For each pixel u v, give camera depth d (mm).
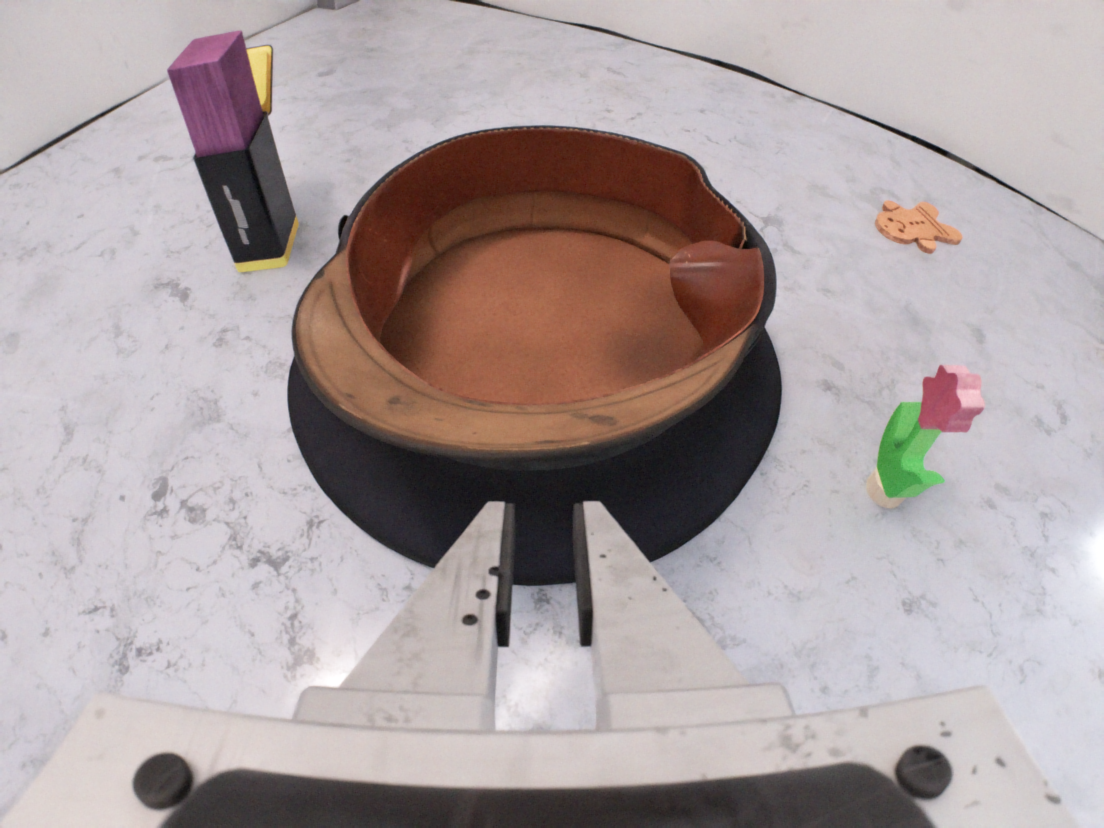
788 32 487
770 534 261
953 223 414
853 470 282
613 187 331
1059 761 200
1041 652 229
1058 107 394
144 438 272
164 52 494
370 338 211
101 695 57
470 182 322
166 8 472
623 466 239
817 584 248
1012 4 369
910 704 61
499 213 355
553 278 341
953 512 270
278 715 206
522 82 492
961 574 252
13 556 229
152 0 456
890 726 58
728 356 210
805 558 255
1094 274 402
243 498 257
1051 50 372
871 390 311
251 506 255
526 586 243
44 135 442
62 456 262
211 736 55
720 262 262
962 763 53
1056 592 246
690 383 198
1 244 360
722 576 249
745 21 506
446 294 329
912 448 245
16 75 403
